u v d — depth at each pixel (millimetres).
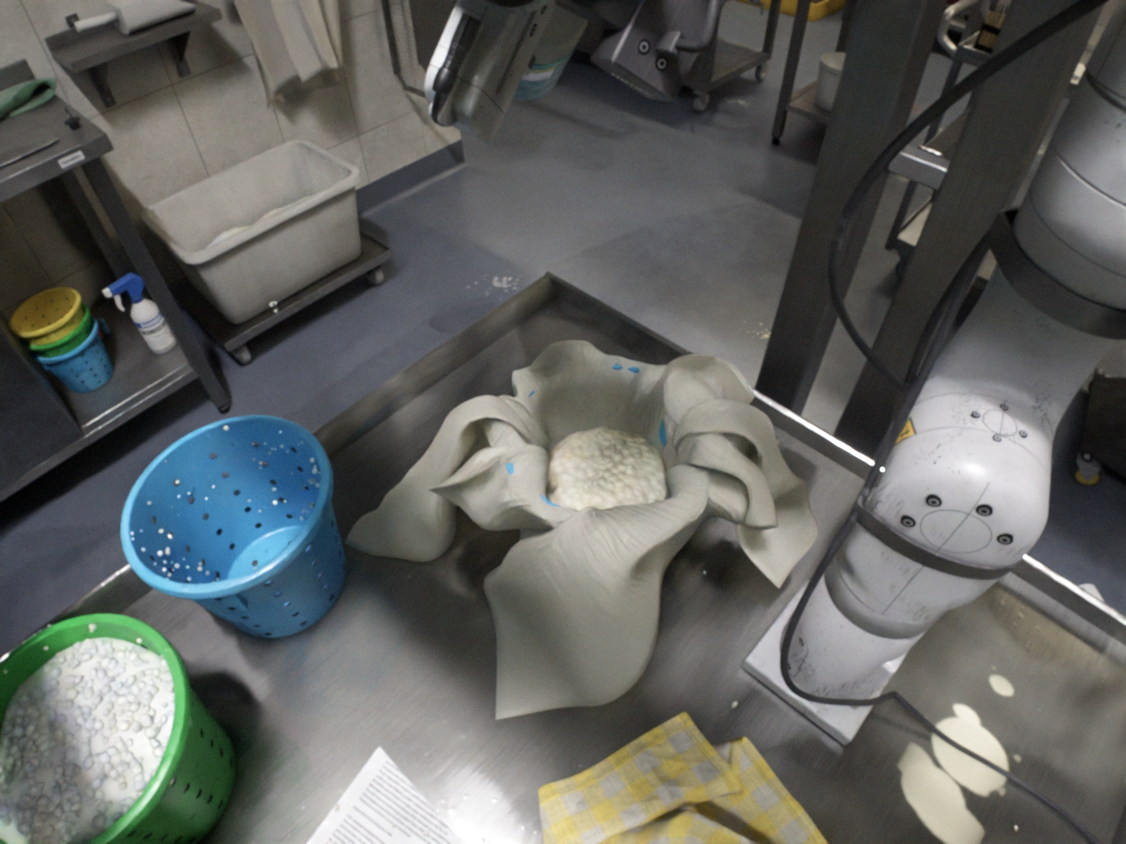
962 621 640
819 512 728
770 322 2188
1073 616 635
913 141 3010
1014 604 648
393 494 707
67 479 1835
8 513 1761
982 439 348
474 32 346
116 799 432
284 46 1928
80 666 491
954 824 524
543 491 576
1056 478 1757
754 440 567
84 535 1712
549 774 569
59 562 1659
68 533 1717
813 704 579
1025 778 543
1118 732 560
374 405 827
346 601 679
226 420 629
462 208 2669
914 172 606
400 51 2370
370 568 703
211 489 657
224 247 1798
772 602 663
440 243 2515
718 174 2805
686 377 637
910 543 385
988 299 340
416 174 2737
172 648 488
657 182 2767
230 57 1951
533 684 617
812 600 528
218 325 2030
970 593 403
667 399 631
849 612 476
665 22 348
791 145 2972
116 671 493
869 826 529
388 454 799
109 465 1865
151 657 511
